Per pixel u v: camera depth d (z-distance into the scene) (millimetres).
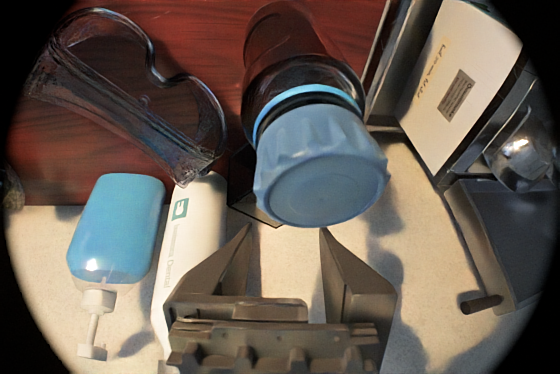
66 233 334
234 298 98
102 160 285
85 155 275
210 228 266
